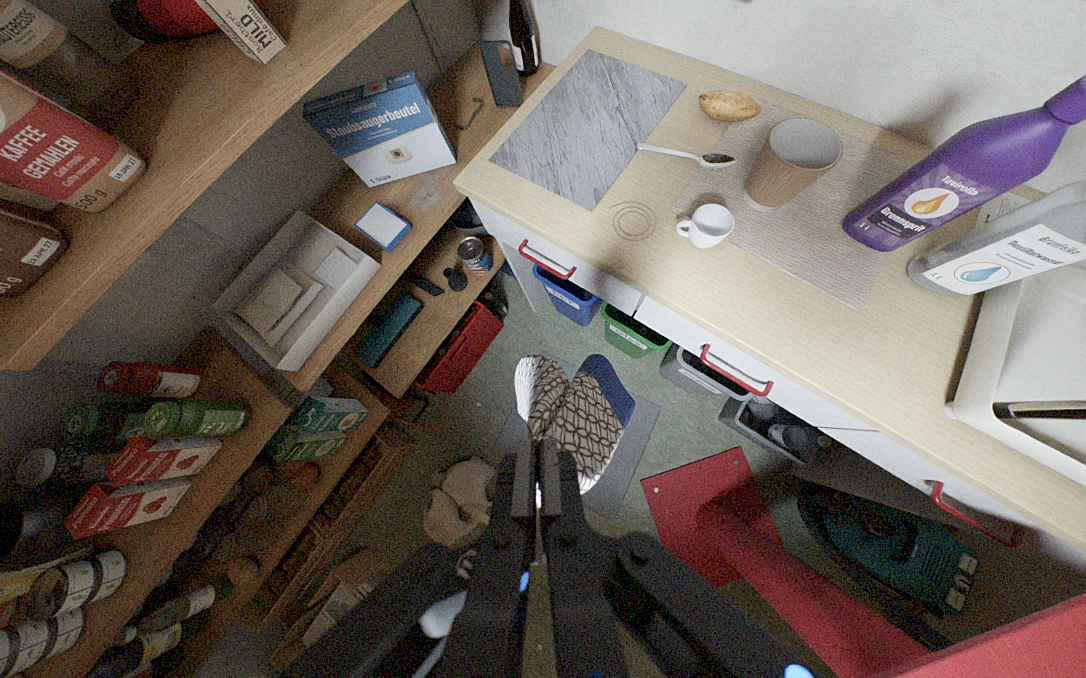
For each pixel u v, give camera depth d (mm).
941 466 401
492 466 1284
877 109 521
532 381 198
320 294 671
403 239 693
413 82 549
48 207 330
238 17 328
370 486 1172
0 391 477
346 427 892
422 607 64
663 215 524
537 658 1081
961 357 417
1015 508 375
